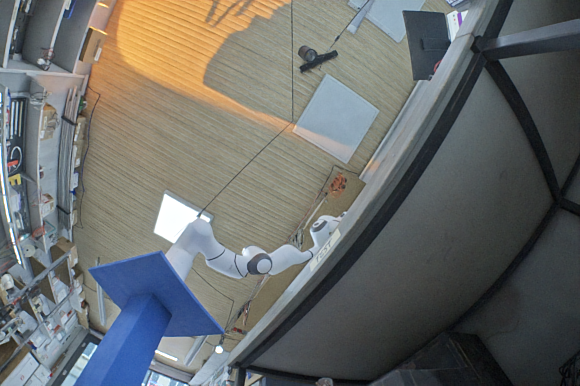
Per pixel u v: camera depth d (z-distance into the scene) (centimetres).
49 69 84.9
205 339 274.8
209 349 312.6
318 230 109.7
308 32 152.7
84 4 84.3
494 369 34.0
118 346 30.2
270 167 195.0
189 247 75.3
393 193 36.3
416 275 46.1
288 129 183.1
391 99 175.8
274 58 160.1
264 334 51.6
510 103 30.3
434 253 43.8
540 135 33.7
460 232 42.2
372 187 37.3
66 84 125.2
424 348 45.9
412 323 55.1
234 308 265.4
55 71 88.5
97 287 233.7
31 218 130.9
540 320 34.1
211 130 179.9
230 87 167.4
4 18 40.4
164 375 330.3
